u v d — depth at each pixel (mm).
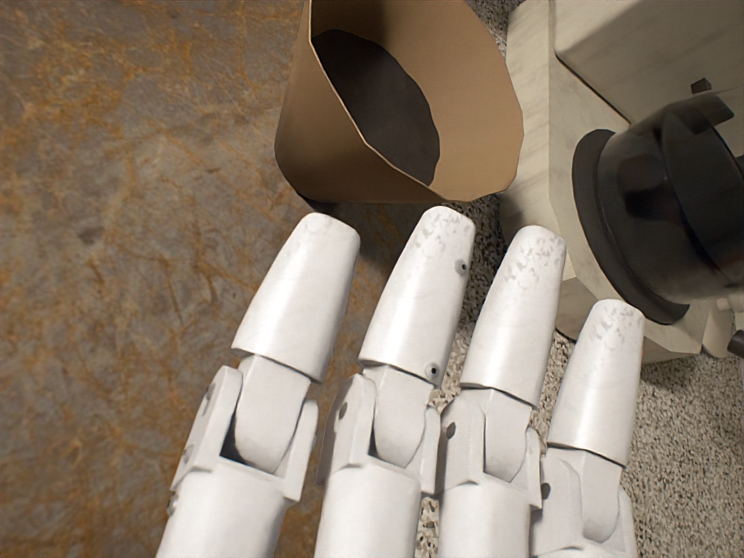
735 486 487
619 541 101
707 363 525
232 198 274
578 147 400
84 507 201
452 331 97
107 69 255
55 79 240
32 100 232
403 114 290
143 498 213
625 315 113
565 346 402
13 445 194
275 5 329
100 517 203
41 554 190
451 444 99
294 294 84
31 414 200
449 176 283
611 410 106
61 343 212
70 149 235
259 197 283
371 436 88
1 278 206
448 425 103
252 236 274
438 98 301
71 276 221
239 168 281
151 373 227
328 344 86
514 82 439
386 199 253
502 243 394
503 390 100
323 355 85
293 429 81
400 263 101
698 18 381
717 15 378
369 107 276
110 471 209
